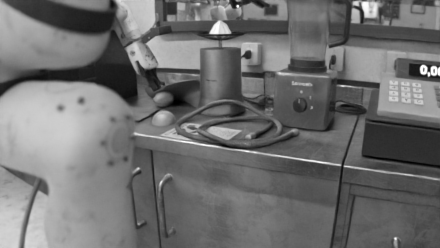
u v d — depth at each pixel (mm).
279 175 822
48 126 277
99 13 267
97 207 305
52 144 275
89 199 297
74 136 273
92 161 285
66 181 282
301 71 944
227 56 1044
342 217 784
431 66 857
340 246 806
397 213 726
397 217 728
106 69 1243
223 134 931
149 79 1175
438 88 801
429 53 1105
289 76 954
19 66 302
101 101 291
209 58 1052
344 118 1064
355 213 769
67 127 273
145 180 1008
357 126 985
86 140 277
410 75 876
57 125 275
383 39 1162
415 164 718
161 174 975
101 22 275
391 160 744
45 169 288
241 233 917
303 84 940
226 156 845
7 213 680
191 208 965
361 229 773
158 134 939
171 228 1013
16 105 299
